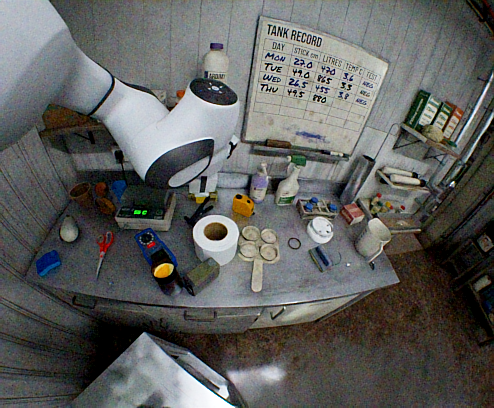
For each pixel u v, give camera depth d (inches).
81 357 24.67
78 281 18.61
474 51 15.07
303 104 26.24
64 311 23.94
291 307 31.23
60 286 17.25
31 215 18.92
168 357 14.64
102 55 17.65
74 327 25.60
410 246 79.46
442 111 22.77
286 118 27.86
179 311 23.59
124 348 37.00
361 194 42.66
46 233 22.22
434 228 73.55
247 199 31.05
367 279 25.42
